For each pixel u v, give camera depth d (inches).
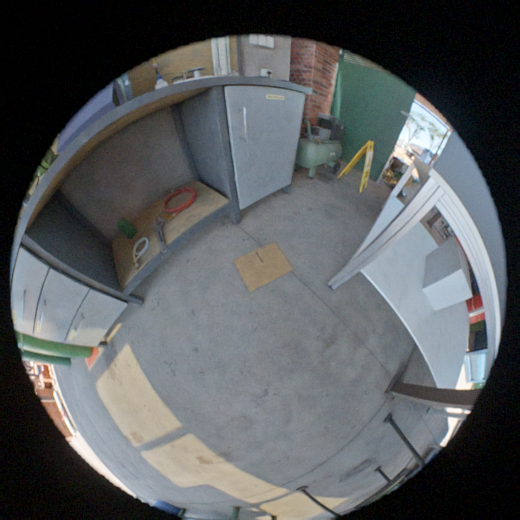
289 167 30.33
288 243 34.08
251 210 38.26
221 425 19.66
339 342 25.81
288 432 18.94
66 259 8.34
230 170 21.89
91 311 15.55
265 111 13.32
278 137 20.16
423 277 20.82
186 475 10.58
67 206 8.89
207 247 33.93
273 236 34.83
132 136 12.55
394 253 22.87
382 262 21.98
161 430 17.26
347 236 35.29
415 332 16.67
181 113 14.19
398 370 21.62
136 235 26.85
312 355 25.17
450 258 12.13
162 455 13.13
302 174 46.69
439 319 16.69
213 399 21.98
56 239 6.58
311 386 22.85
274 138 19.96
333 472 11.01
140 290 30.08
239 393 22.66
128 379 21.58
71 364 17.89
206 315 28.18
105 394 17.97
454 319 15.62
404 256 22.71
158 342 25.79
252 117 13.61
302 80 16.46
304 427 19.23
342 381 22.70
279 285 30.35
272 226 36.00
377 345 24.83
